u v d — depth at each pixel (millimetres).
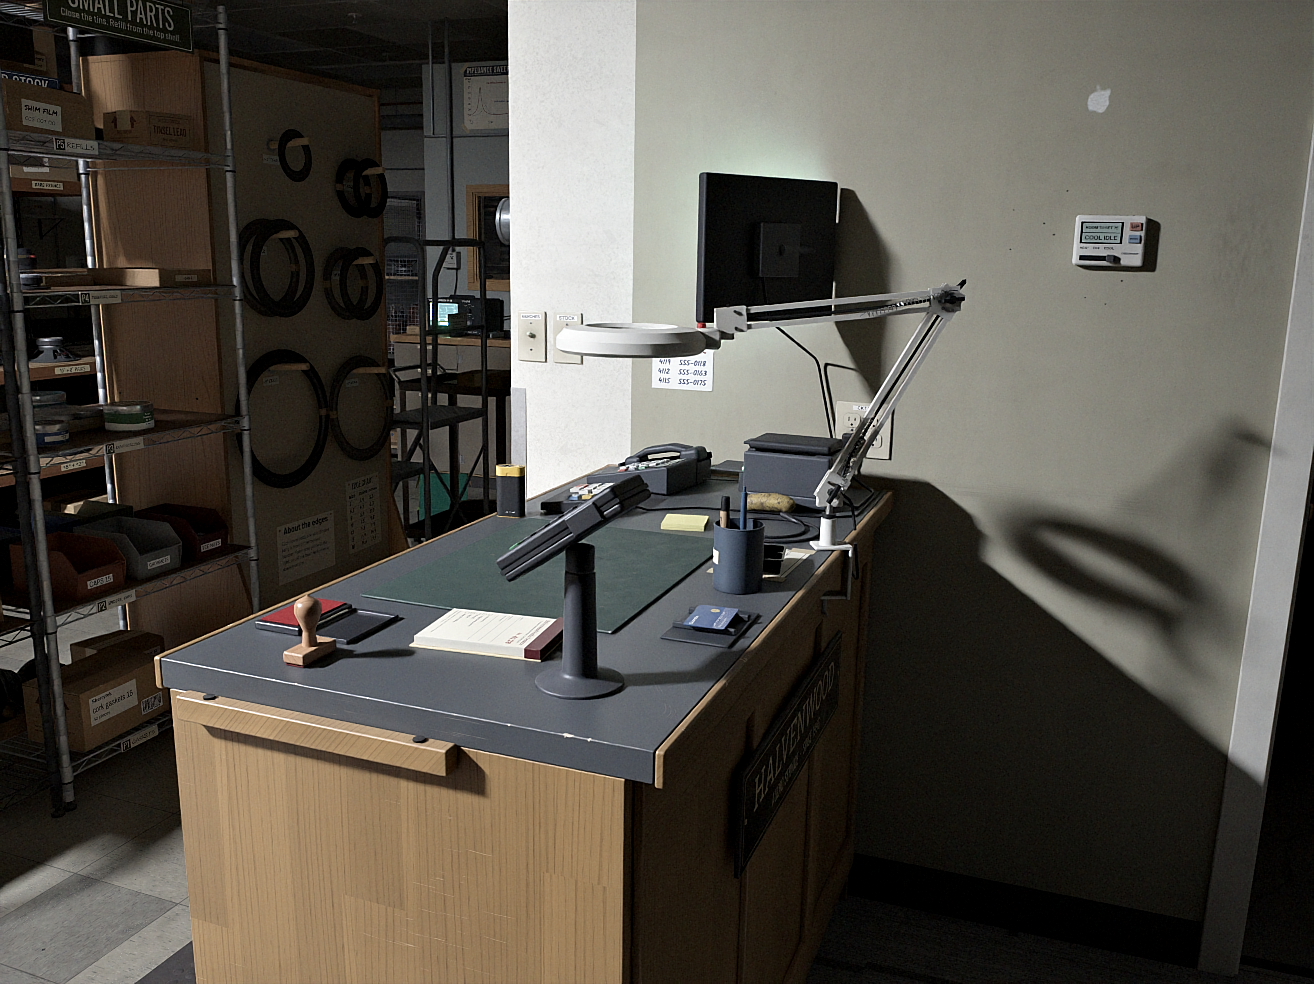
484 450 4635
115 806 2825
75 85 3254
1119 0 1974
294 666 1271
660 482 2188
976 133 2104
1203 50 1942
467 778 1162
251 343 3459
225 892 1327
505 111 6559
